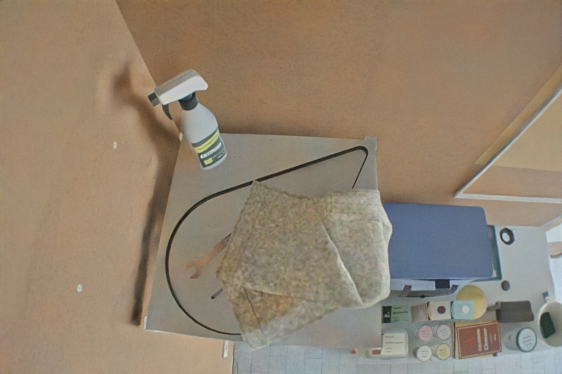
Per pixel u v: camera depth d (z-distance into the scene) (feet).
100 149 1.550
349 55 1.822
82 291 1.406
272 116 2.426
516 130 2.275
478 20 1.463
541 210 3.728
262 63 1.932
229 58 1.903
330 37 1.712
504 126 2.254
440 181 3.193
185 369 2.934
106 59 1.510
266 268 1.961
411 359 3.451
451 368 5.416
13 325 0.937
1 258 0.909
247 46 1.810
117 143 1.716
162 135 2.341
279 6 1.545
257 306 1.930
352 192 2.179
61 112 1.217
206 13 1.597
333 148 2.396
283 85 2.106
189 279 2.015
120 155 1.759
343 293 1.845
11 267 0.956
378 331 1.863
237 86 2.137
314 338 1.858
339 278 1.877
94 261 1.521
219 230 2.151
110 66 1.557
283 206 2.199
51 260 1.189
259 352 5.686
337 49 1.788
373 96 2.134
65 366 1.216
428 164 2.901
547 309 3.520
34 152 1.074
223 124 2.555
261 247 2.007
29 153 1.047
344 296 1.839
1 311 0.887
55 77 1.147
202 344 3.559
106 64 1.517
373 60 1.838
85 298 1.428
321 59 1.871
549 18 1.337
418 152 2.728
